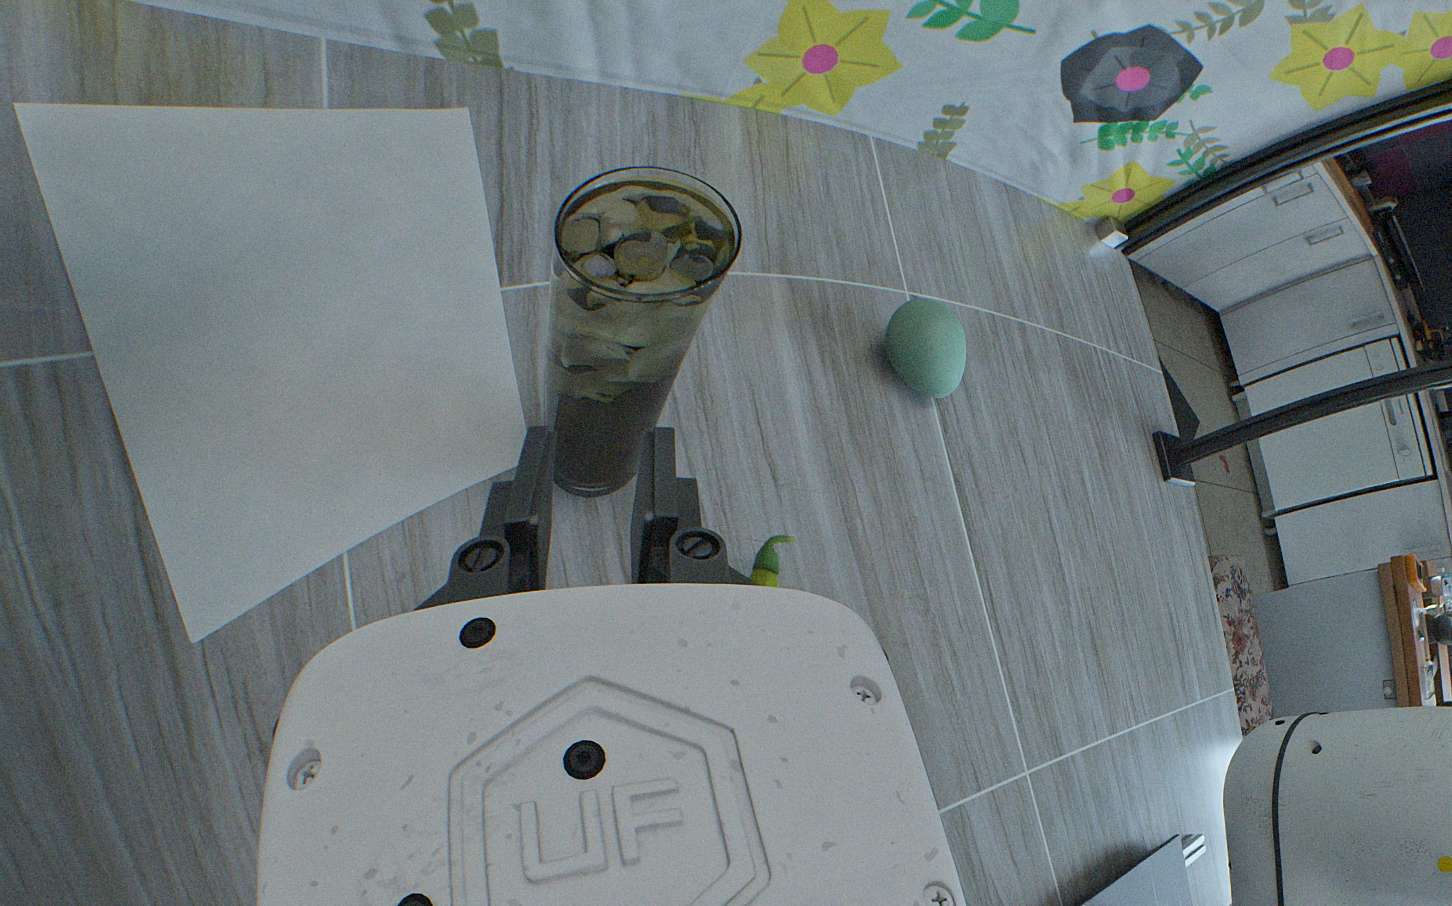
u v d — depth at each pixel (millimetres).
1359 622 1351
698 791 61
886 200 278
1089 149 320
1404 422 1734
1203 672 663
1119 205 422
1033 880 483
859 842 73
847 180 247
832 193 244
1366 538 2089
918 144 270
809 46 128
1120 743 555
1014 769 458
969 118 251
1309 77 207
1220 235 1326
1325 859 327
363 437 90
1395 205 1315
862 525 336
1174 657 616
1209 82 227
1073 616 494
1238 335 1927
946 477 379
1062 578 480
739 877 60
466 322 109
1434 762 270
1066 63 201
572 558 207
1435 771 269
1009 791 456
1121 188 390
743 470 269
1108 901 516
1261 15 144
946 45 162
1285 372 1909
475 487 152
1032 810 476
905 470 352
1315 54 178
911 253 311
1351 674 1430
